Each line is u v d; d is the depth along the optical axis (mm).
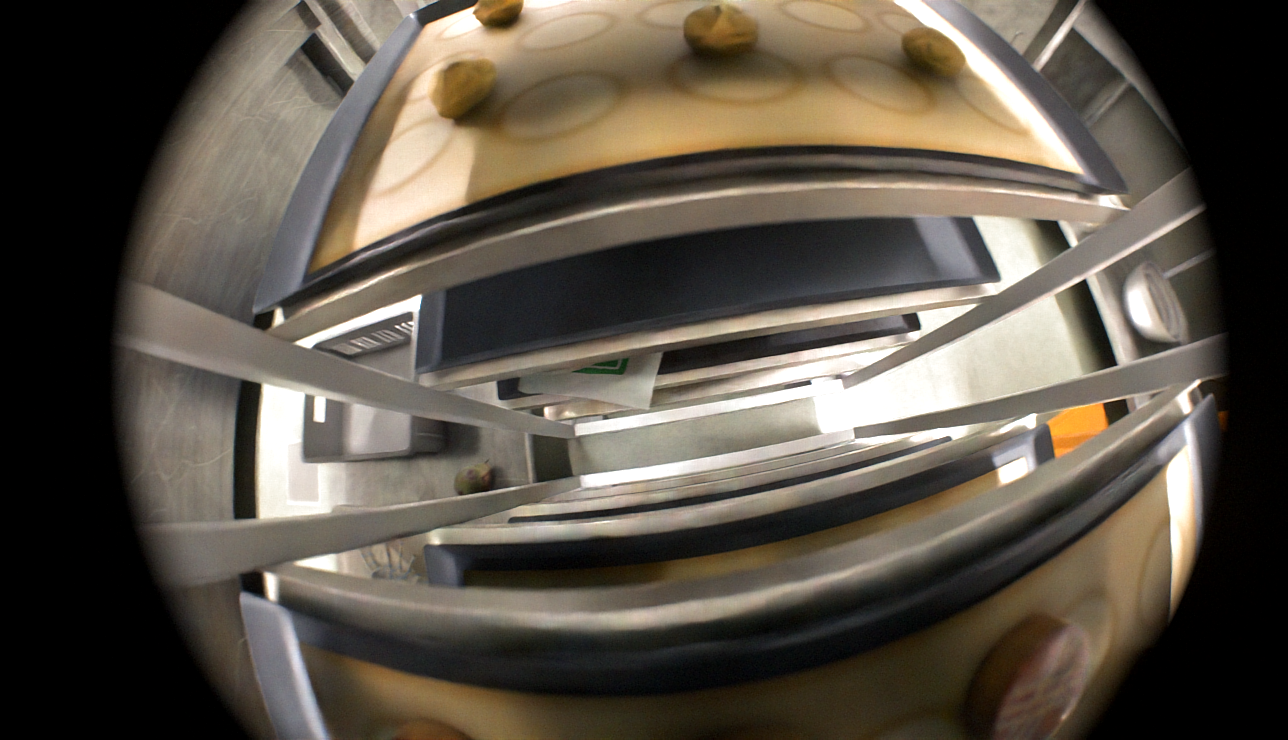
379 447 624
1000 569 85
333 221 145
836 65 149
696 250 297
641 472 639
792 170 124
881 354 817
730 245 297
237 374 104
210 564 62
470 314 296
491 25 194
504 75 164
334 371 165
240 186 154
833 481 227
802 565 91
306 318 118
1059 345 779
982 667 71
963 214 126
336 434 618
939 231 292
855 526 229
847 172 132
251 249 176
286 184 205
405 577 527
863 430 592
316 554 122
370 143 162
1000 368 780
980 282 260
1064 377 751
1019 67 148
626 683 87
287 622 89
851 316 262
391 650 89
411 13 211
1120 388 135
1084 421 576
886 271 283
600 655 84
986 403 289
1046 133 136
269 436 868
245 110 126
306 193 144
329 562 743
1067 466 82
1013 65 152
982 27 161
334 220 145
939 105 140
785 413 797
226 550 72
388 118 168
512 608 84
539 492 454
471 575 233
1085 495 87
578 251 129
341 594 81
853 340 411
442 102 138
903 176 131
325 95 230
